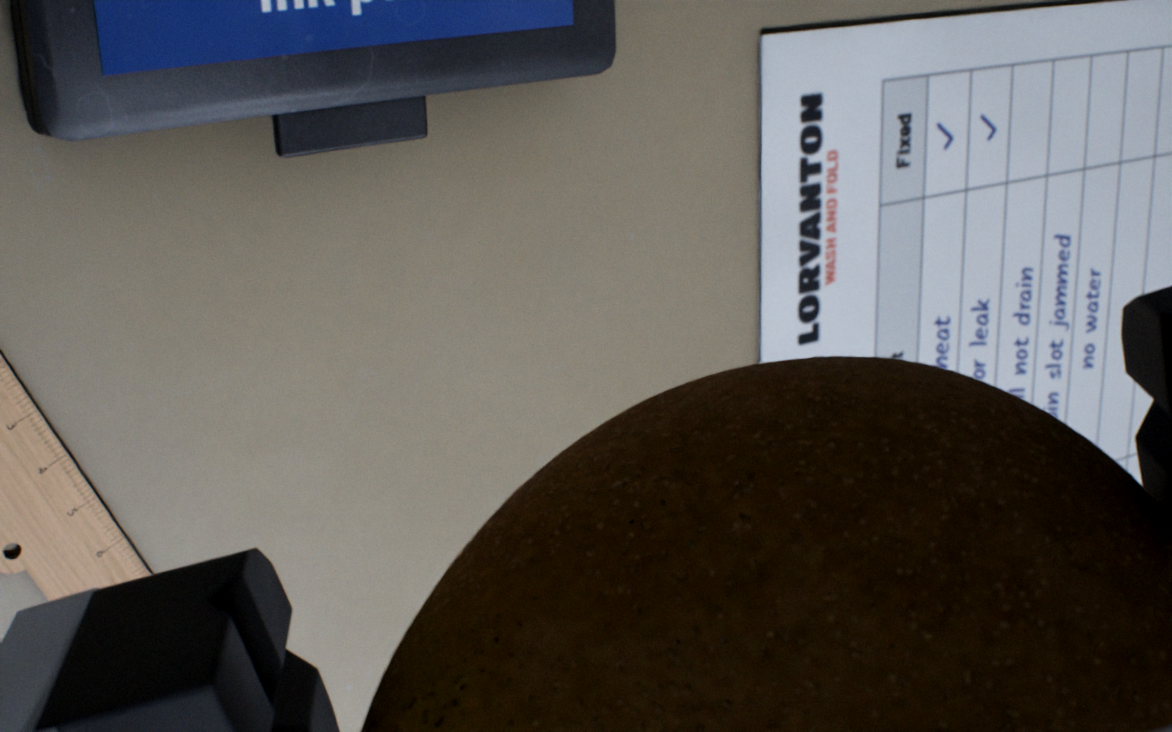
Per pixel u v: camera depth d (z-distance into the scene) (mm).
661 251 315
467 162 286
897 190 343
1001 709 67
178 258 263
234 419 277
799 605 70
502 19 263
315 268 277
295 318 277
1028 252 371
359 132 259
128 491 270
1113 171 379
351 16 249
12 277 249
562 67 272
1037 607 70
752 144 319
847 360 88
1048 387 389
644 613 73
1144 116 379
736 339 332
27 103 239
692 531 75
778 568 72
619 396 320
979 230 360
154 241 260
